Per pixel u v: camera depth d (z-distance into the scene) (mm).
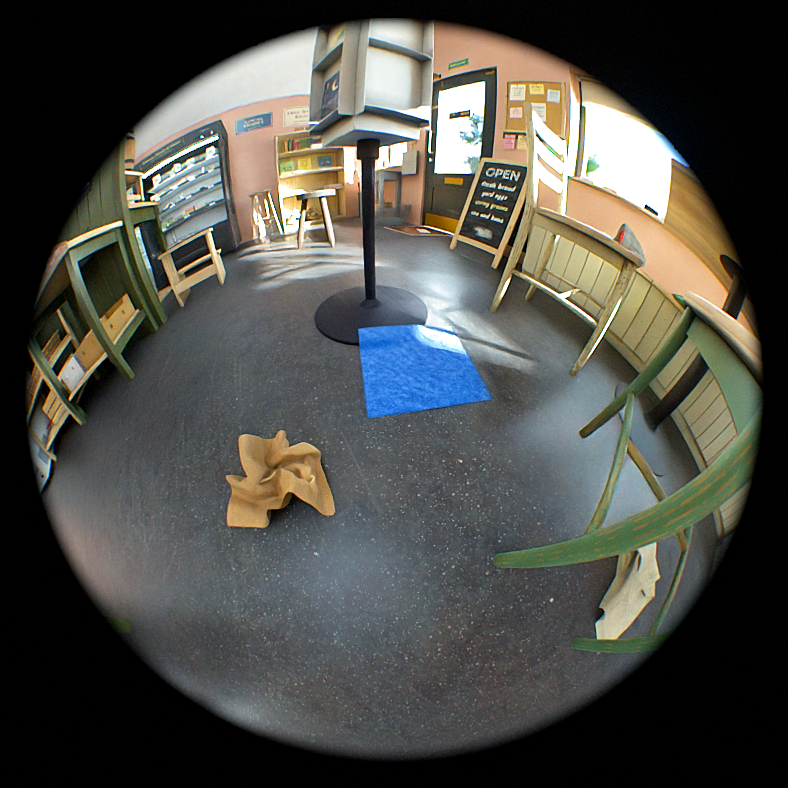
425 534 306
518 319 751
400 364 551
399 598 233
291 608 201
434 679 115
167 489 282
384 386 502
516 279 1087
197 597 152
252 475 278
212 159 877
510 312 781
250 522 270
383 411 459
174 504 267
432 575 259
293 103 807
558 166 340
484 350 606
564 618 151
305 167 1850
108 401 397
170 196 887
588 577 197
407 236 1639
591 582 186
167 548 193
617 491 306
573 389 522
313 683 93
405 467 384
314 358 562
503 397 495
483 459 394
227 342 619
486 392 501
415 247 1353
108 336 312
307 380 512
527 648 129
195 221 1492
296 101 792
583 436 409
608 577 175
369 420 447
